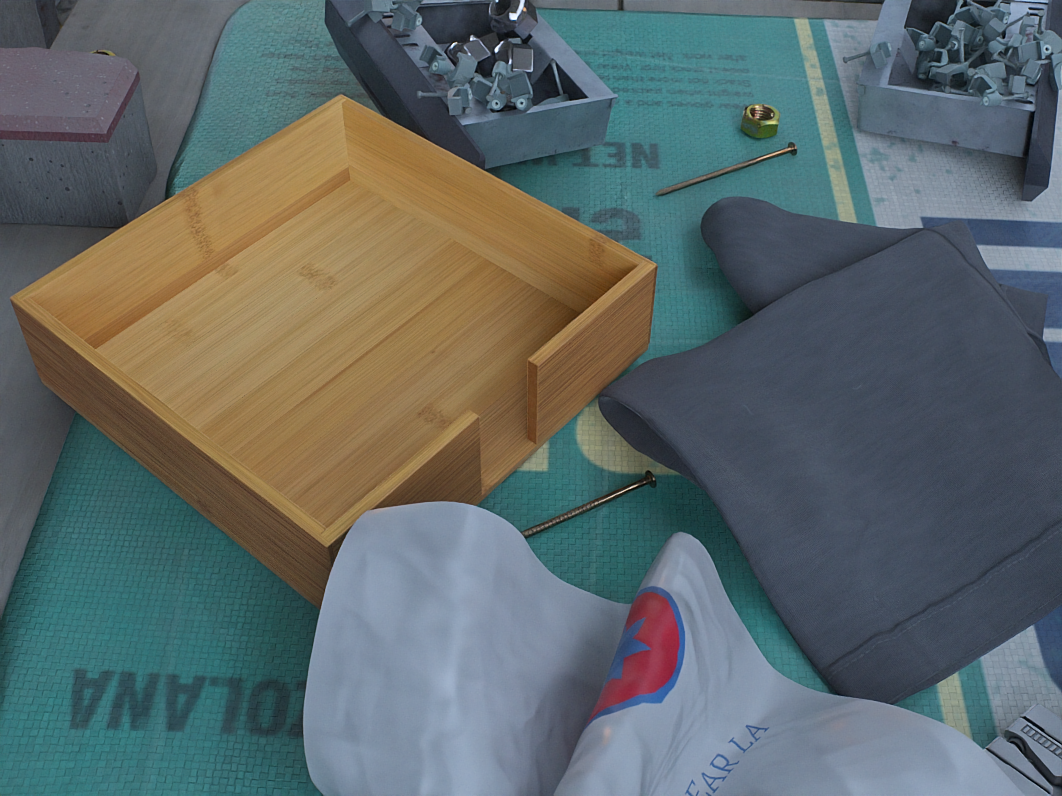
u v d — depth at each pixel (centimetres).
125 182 58.7
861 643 43.9
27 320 48.3
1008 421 49.2
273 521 42.6
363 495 47.7
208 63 69.9
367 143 58.0
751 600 45.9
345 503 47.5
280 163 56.3
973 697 43.3
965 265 54.1
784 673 43.8
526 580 41.6
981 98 62.3
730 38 72.7
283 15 72.6
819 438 49.8
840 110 67.8
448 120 58.2
